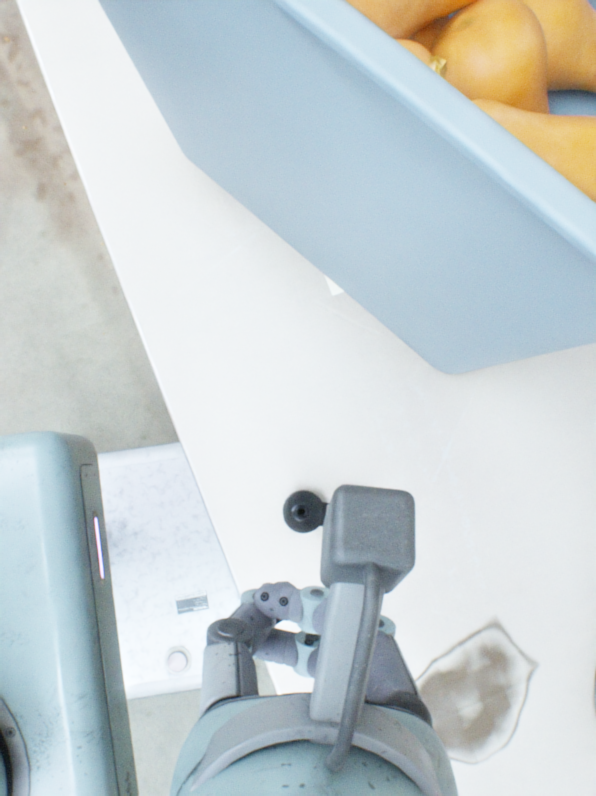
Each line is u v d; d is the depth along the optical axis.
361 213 0.235
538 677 0.369
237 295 0.390
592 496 0.382
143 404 1.280
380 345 0.389
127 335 1.295
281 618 0.225
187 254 0.392
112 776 0.347
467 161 0.146
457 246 0.194
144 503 1.017
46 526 0.344
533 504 0.380
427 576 0.374
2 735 0.331
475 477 0.381
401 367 0.388
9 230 1.314
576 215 0.124
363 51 0.127
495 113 0.294
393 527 0.118
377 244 0.254
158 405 1.281
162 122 0.401
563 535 0.379
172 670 0.981
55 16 0.408
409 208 0.197
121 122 0.401
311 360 0.387
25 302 1.297
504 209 0.152
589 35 0.349
